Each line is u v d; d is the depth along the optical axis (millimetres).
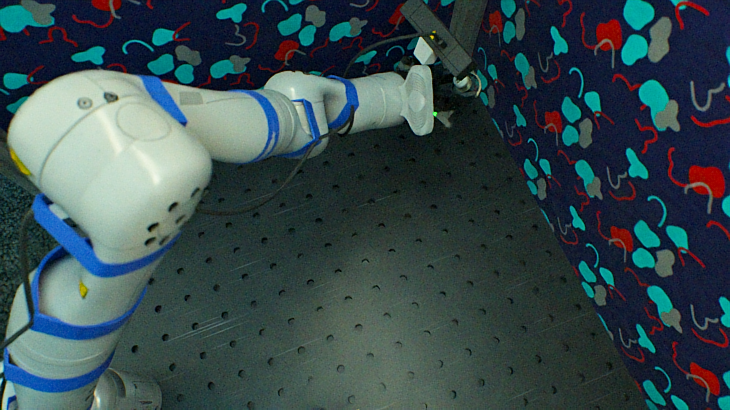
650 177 677
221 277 964
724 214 584
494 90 1018
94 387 558
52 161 318
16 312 439
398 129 1068
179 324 935
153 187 318
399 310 941
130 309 446
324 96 667
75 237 347
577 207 874
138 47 779
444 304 945
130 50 778
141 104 341
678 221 657
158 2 722
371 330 929
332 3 844
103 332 438
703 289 657
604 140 742
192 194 345
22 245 364
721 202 582
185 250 982
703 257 638
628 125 683
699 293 667
